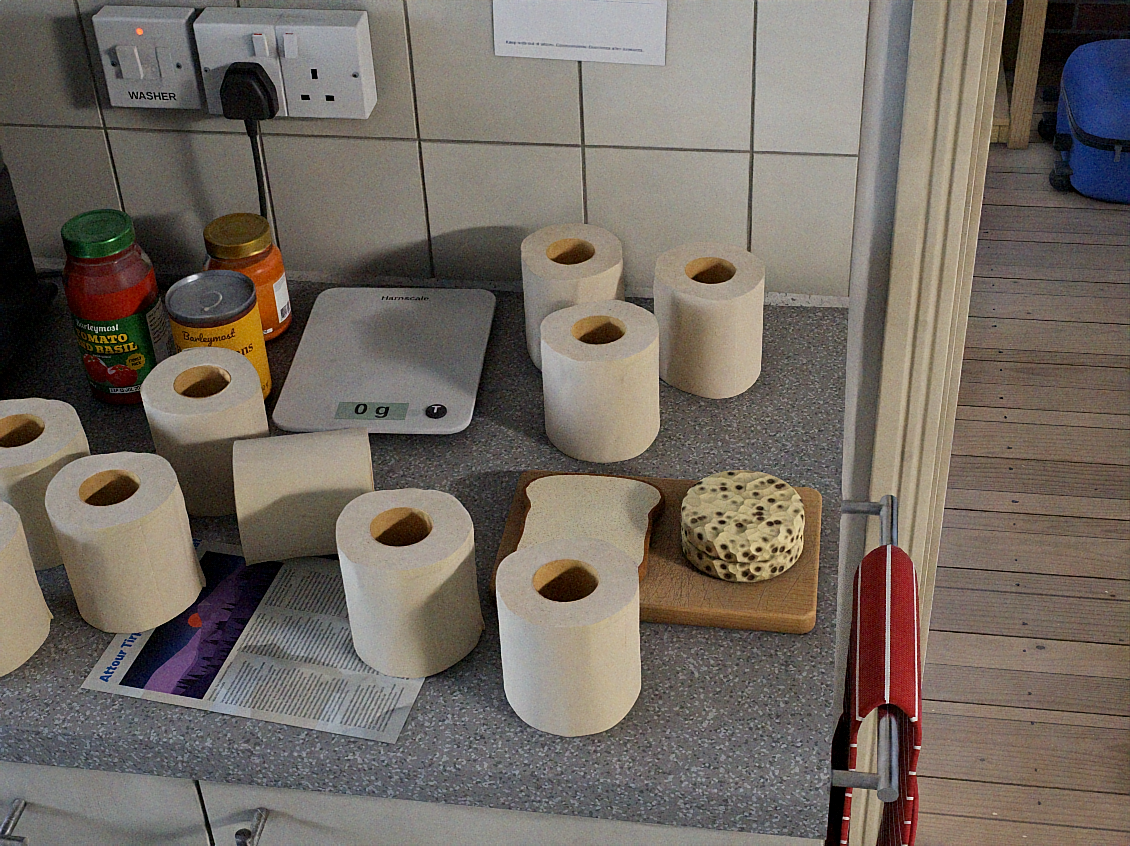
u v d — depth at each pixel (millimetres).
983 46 1385
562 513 1274
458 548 1140
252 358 1413
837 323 1523
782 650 1192
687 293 1387
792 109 1439
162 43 1459
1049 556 2613
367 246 1591
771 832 1106
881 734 1263
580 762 1115
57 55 1518
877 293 1543
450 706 1161
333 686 1180
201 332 1378
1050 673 2413
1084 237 3372
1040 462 2801
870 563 1412
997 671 2421
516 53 1445
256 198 1578
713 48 1416
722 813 1102
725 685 1166
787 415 1414
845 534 1721
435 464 1380
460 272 1593
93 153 1576
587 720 1126
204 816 1235
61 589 1274
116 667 1203
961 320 1579
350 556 1137
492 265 1582
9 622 1187
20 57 1525
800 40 1400
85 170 1589
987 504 2719
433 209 1555
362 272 1610
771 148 1464
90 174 1591
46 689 1190
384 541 1189
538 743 1130
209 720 1159
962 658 2444
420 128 1506
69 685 1192
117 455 1239
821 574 1254
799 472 1352
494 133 1497
